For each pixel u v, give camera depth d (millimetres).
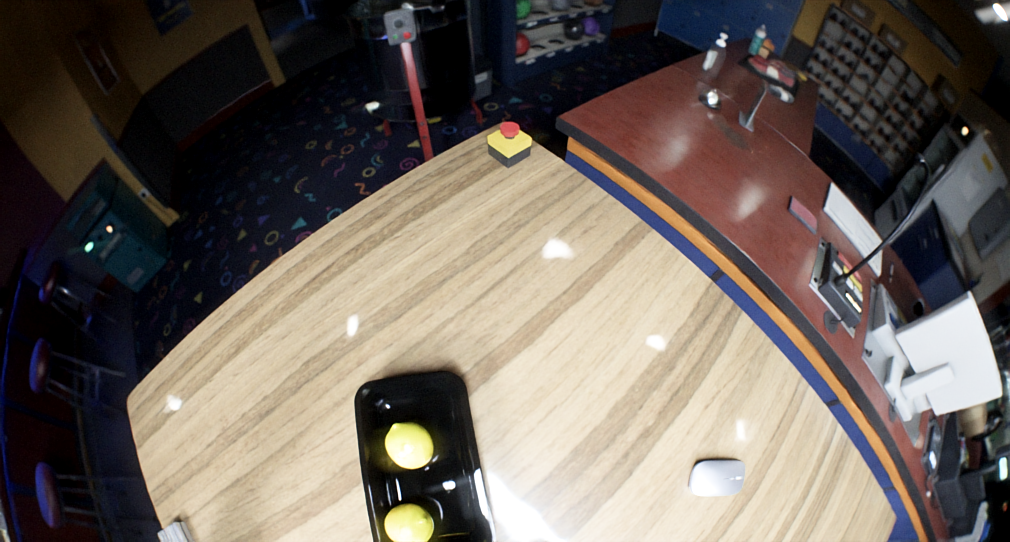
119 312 1442
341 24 4004
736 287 638
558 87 2455
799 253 543
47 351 522
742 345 458
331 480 374
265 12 6811
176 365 450
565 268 551
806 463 322
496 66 2402
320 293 537
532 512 356
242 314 515
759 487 324
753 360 442
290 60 3353
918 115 968
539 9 2209
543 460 395
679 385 436
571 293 526
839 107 2068
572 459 393
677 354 462
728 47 1244
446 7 1102
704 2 2485
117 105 1164
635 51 2999
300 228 1753
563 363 468
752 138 762
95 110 852
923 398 245
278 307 523
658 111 798
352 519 345
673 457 379
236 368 459
